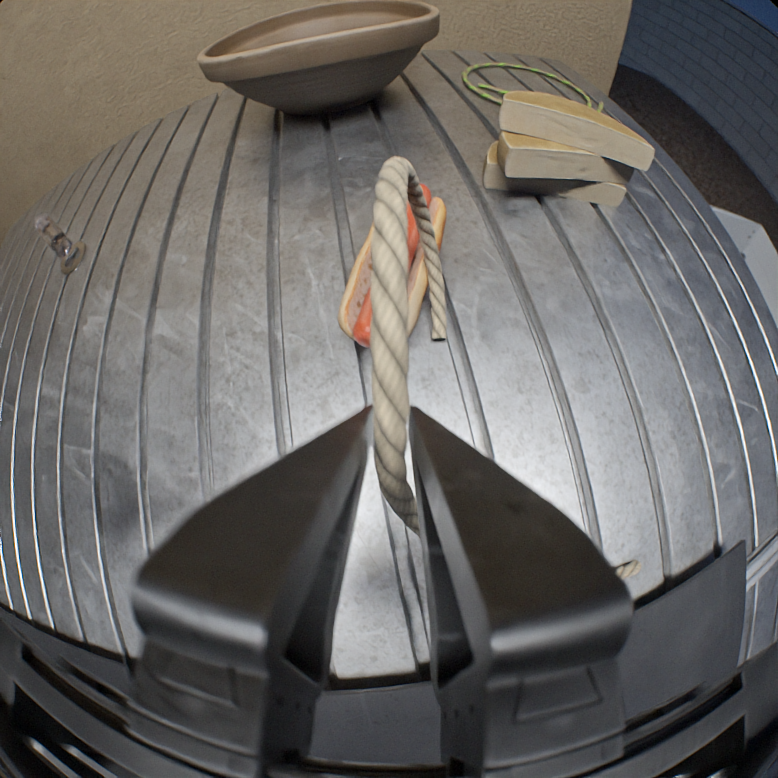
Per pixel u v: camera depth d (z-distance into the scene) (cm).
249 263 26.3
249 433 22.0
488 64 37.2
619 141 19.4
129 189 33.4
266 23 28.0
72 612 17.8
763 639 11.8
